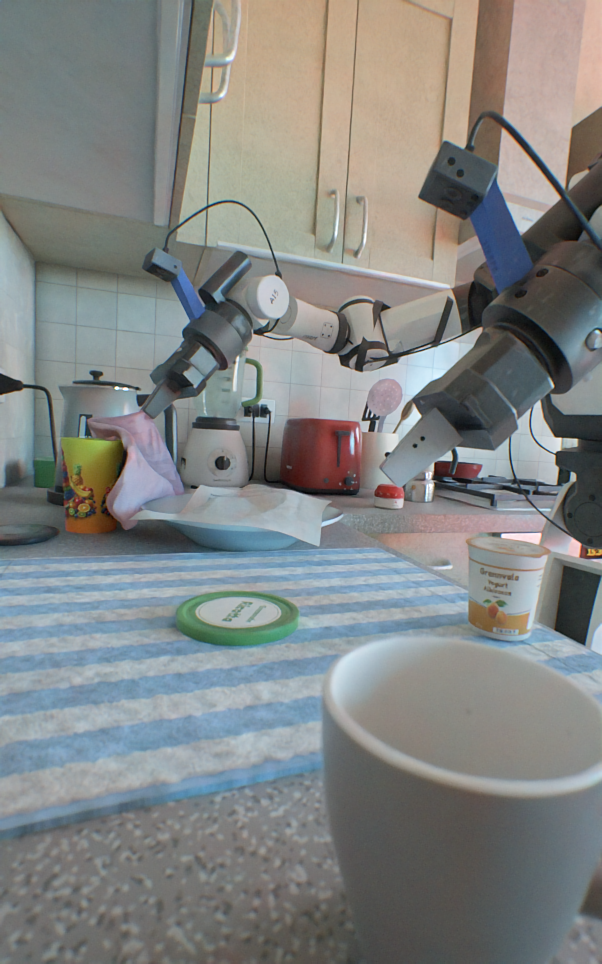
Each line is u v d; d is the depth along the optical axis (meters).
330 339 0.916
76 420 0.854
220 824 0.190
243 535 0.564
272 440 1.530
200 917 0.154
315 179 1.161
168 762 0.217
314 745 0.235
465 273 1.513
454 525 1.059
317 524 0.585
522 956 0.112
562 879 0.107
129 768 0.212
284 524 0.565
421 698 0.178
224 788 0.208
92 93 0.603
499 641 0.375
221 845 0.180
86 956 0.141
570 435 0.818
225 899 0.160
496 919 0.107
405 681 0.177
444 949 0.112
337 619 0.400
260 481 1.478
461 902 0.107
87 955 0.141
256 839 0.184
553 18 1.420
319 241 1.173
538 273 0.343
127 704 0.260
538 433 1.870
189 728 0.243
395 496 1.068
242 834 0.186
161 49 0.510
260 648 0.338
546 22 1.414
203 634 0.339
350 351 0.947
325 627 0.382
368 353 0.927
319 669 0.313
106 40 0.519
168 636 0.347
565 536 0.890
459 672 0.177
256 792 0.208
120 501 0.608
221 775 0.211
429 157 1.250
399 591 0.484
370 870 0.118
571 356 0.332
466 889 0.106
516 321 0.348
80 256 1.209
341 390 1.586
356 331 0.939
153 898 0.159
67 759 0.215
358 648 0.166
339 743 0.123
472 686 0.175
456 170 0.335
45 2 0.479
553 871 0.106
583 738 0.141
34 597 0.404
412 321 0.942
